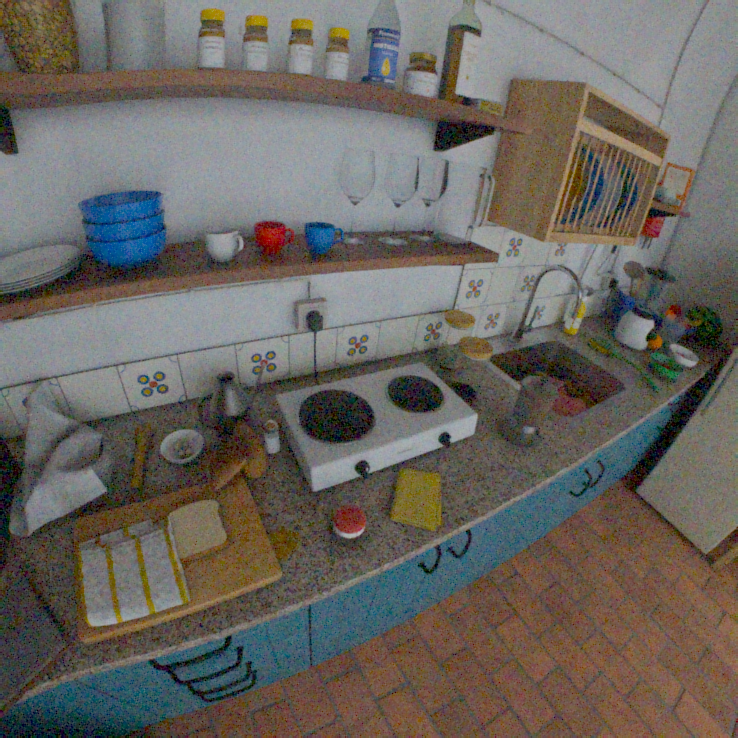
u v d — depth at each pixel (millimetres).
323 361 1107
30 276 498
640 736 935
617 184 984
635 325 1474
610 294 1690
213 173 696
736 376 1341
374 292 1066
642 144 1035
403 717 1018
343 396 905
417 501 752
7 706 351
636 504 1875
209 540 602
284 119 699
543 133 835
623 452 1433
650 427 1494
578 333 1585
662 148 978
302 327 976
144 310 779
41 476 590
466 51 638
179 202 695
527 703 1051
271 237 678
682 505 1642
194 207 715
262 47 484
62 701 501
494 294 1316
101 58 475
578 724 973
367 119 776
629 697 1035
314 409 854
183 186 681
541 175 876
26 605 441
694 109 1319
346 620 866
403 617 1144
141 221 535
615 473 1634
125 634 466
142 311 778
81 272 569
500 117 683
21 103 391
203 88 467
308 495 751
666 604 1351
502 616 1349
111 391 829
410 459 865
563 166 814
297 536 669
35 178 526
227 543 609
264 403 979
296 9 574
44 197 553
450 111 630
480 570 1263
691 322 1666
